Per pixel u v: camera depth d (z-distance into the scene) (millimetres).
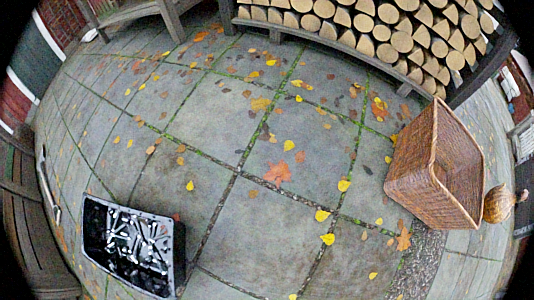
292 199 535
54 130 671
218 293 425
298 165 570
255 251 480
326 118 630
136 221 487
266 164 572
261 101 654
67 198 496
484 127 658
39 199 399
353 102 659
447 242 429
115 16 751
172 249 346
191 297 413
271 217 516
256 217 516
